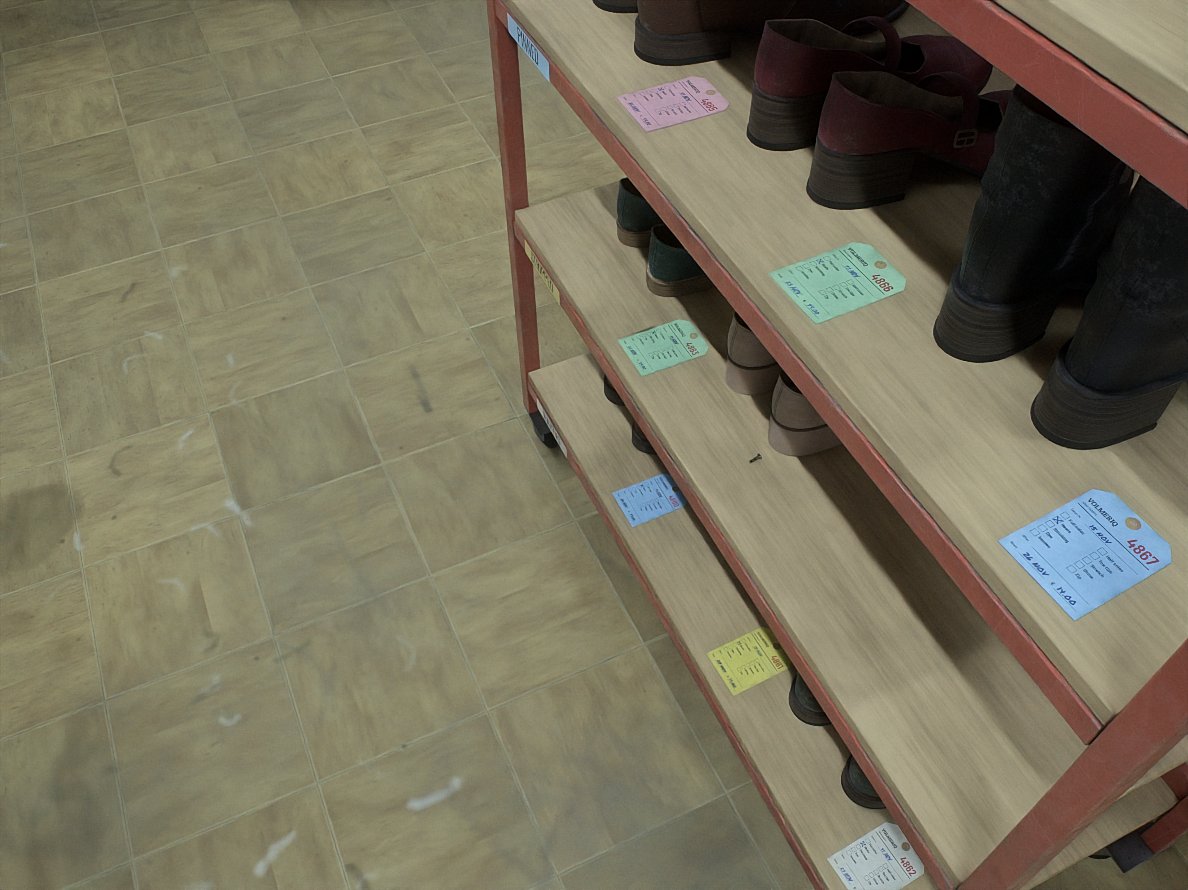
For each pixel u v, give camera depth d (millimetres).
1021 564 593
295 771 1336
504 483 1640
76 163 2213
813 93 823
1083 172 578
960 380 688
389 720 1381
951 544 623
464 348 1837
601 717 1382
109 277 1970
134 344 1850
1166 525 611
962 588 625
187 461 1674
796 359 726
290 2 2666
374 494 1628
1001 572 591
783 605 920
